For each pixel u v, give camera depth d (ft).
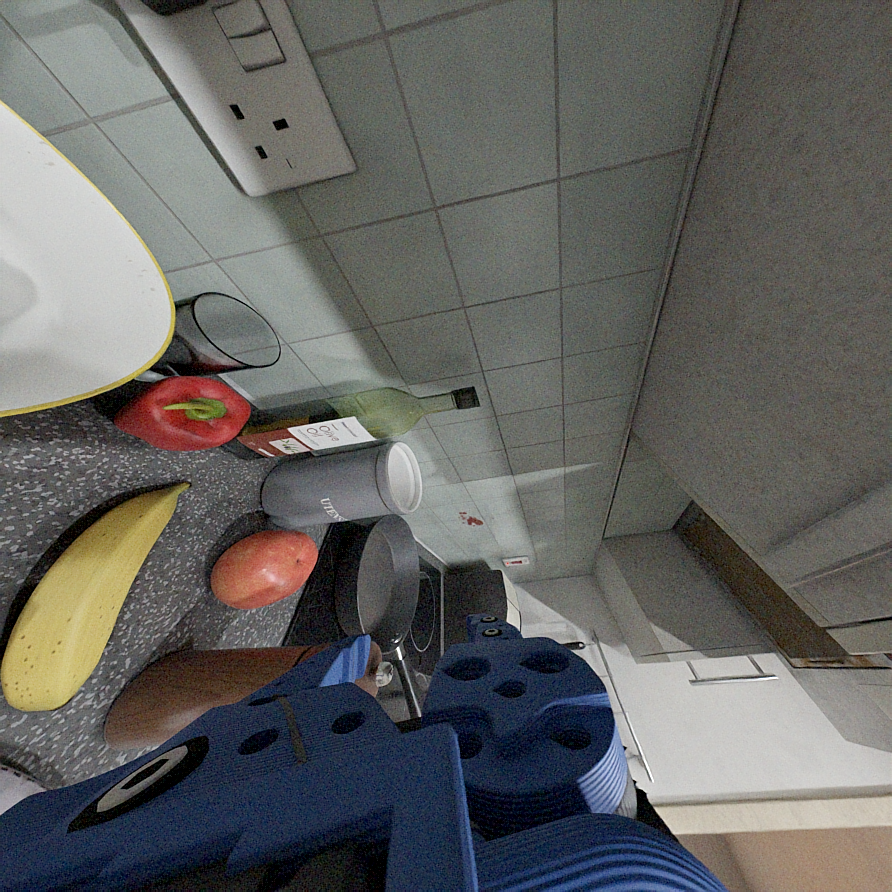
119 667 0.621
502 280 0.886
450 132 0.638
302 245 0.780
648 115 0.639
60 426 0.640
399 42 0.544
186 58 0.525
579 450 1.613
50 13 0.497
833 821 2.076
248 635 0.898
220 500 0.936
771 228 0.599
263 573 0.791
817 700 1.642
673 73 0.596
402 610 1.639
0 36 0.510
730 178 0.649
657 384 1.152
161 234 0.741
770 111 0.543
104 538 0.586
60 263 0.598
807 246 0.549
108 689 0.597
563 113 0.628
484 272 0.865
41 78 0.547
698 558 2.412
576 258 0.853
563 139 0.659
